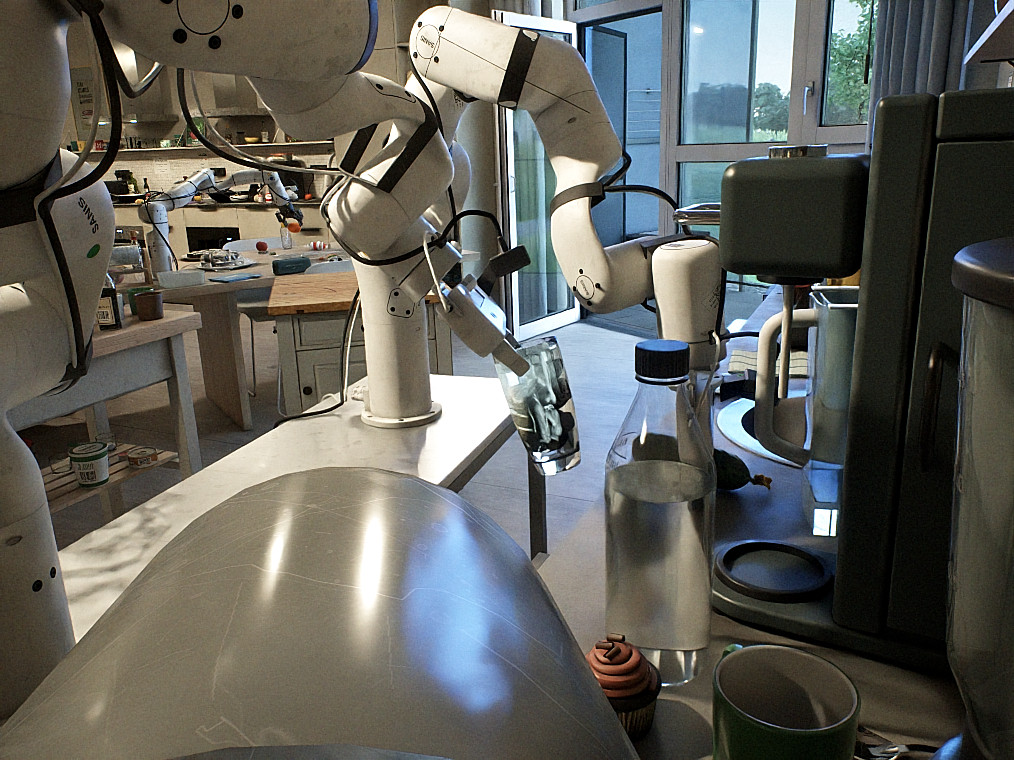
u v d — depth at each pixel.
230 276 3.697
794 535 0.862
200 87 7.371
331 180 6.961
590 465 3.405
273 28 0.526
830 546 0.837
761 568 0.757
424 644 0.112
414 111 0.756
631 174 7.002
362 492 0.170
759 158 0.641
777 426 1.301
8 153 0.501
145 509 0.970
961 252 0.291
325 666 0.102
